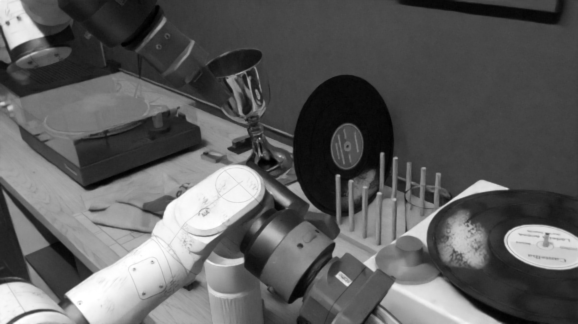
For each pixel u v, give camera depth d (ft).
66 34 2.611
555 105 3.248
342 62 4.385
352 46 4.252
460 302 2.236
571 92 3.156
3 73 6.410
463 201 2.745
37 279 6.234
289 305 3.249
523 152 3.497
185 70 2.095
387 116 4.171
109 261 3.719
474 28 3.462
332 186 3.850
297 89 4.891
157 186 4.611
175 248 1.984
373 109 4.065
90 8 1.945
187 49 2.103
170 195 4.335
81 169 4.500
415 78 3.919
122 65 7.311
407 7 3.772
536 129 3.383
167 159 5.095
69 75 6.220
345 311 1.925
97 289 1.856
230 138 5.459
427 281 2.349
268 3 4.795
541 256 2.324
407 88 4.000
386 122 4.168
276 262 2.027
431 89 3.850
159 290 1.950
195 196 2.044
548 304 2.064
